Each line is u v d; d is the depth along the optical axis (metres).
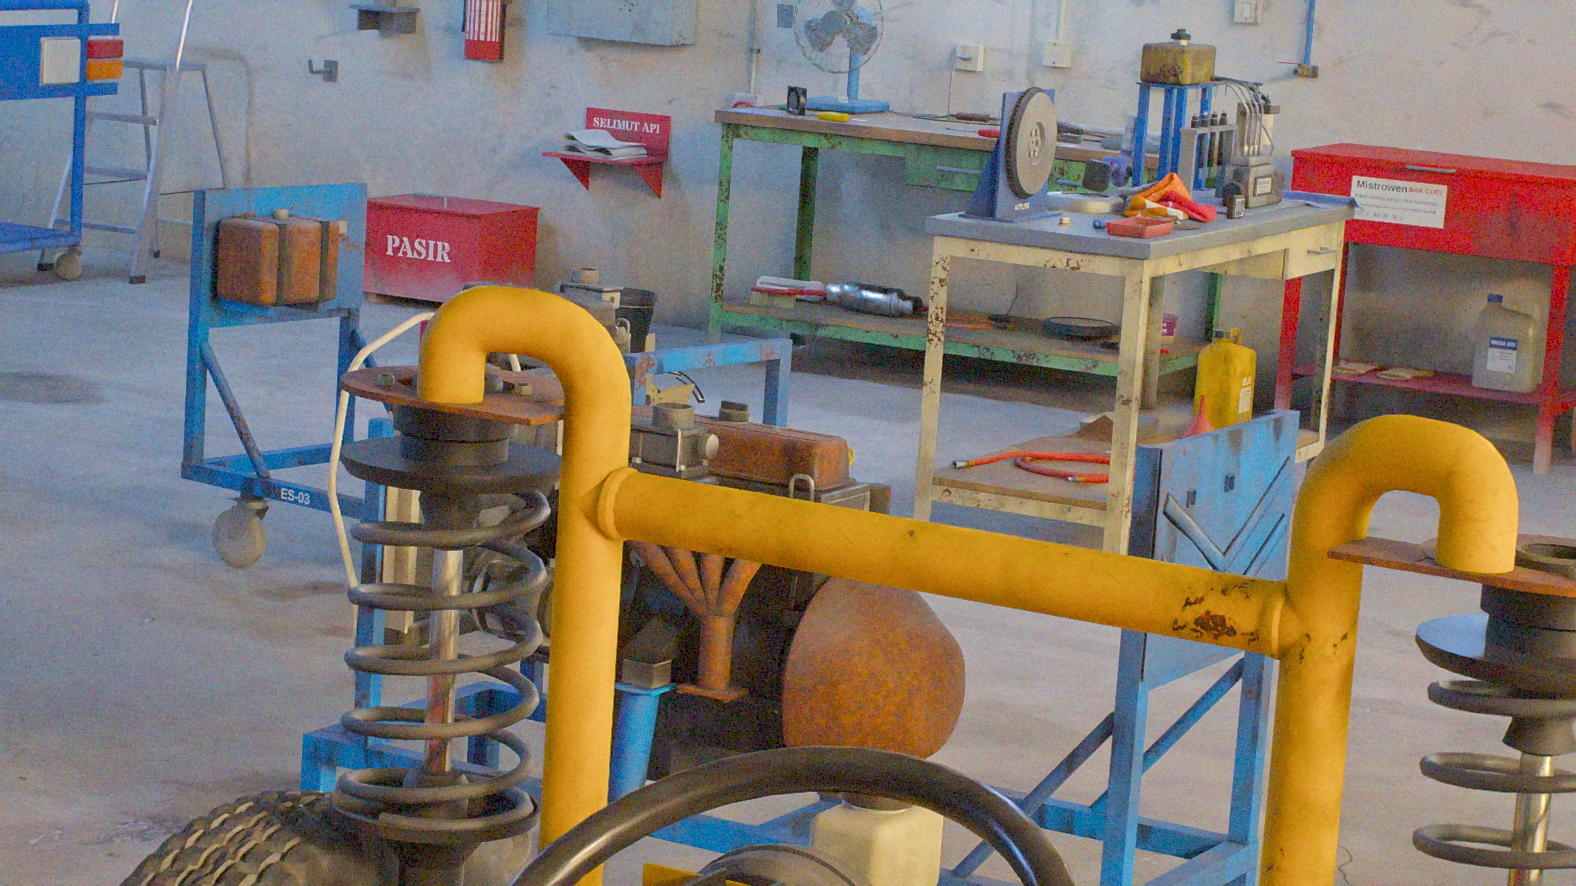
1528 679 2.205
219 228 8.404
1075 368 11.562
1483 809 6.985
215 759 6.714
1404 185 11.108
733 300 12.253
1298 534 2.304
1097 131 12.093
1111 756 4.952
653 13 12.676
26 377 10.895
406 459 2.654
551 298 2.568
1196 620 2.342
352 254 8.769
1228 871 5.305
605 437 2.561
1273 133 11.904
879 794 2.061
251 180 13.747
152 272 13.482
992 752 7.165
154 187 13.182
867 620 5.296
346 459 2.647
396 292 12.992
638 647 5.370
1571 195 10.880
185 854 2.712
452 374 2.580
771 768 2.074
